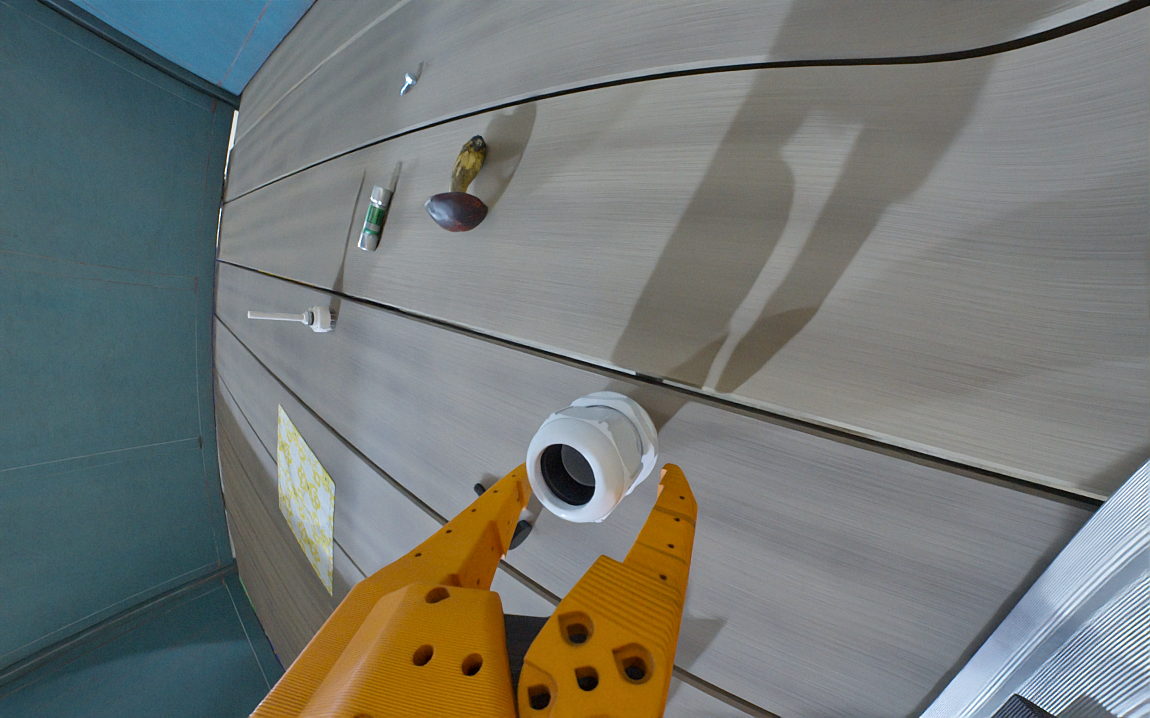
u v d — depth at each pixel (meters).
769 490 0.109
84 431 0.466
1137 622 0.057
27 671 0.483
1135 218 0.062
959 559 0.080
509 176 0.162
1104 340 0.064
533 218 0.155
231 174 0.547
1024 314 0.071
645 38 0.124
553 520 0.157
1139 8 0.065
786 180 0.102
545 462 0.097
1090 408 0.066
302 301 0.308
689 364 0.122
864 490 0.095
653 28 0.122
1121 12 0.066
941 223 0.081
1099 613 0.062
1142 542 0.059
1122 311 0.063
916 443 0.087
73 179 0.410
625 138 0.130
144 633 0.536
